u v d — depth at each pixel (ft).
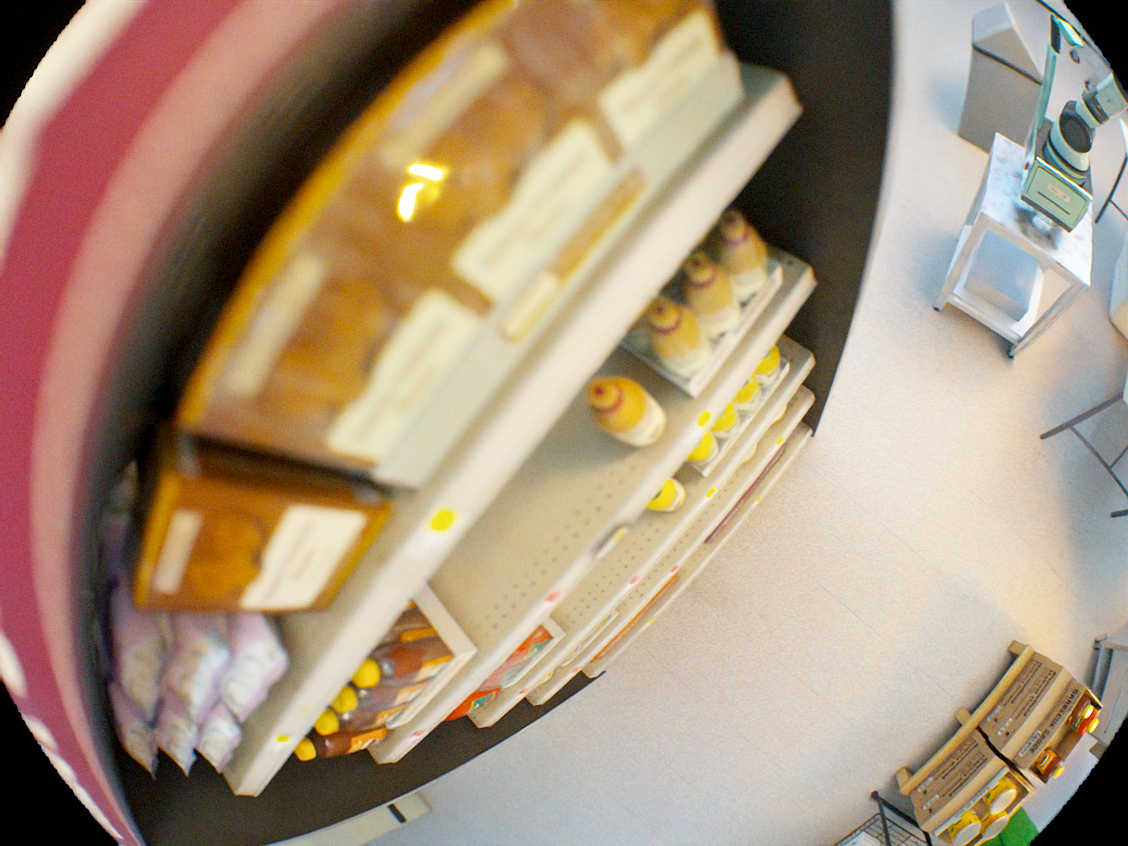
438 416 1.046
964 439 4.141
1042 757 1.537
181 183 0.167
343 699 1.615
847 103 0.955
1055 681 1.948
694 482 2.975
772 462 4.386
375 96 0.567
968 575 3.725
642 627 4.792
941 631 3.692
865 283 1.731
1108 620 2.267
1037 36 3.615
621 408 1.682
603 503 2.069
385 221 0.682
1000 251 3.637
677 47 0.818
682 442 2.033
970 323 4.357
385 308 0.788
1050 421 3.574
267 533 0.872
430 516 1.125
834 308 2.121
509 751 5.423
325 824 1.511
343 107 0.619
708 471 2.895
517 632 2.122
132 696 0.769
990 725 2.519
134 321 0.185
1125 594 2.174
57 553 0.177
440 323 0.903
